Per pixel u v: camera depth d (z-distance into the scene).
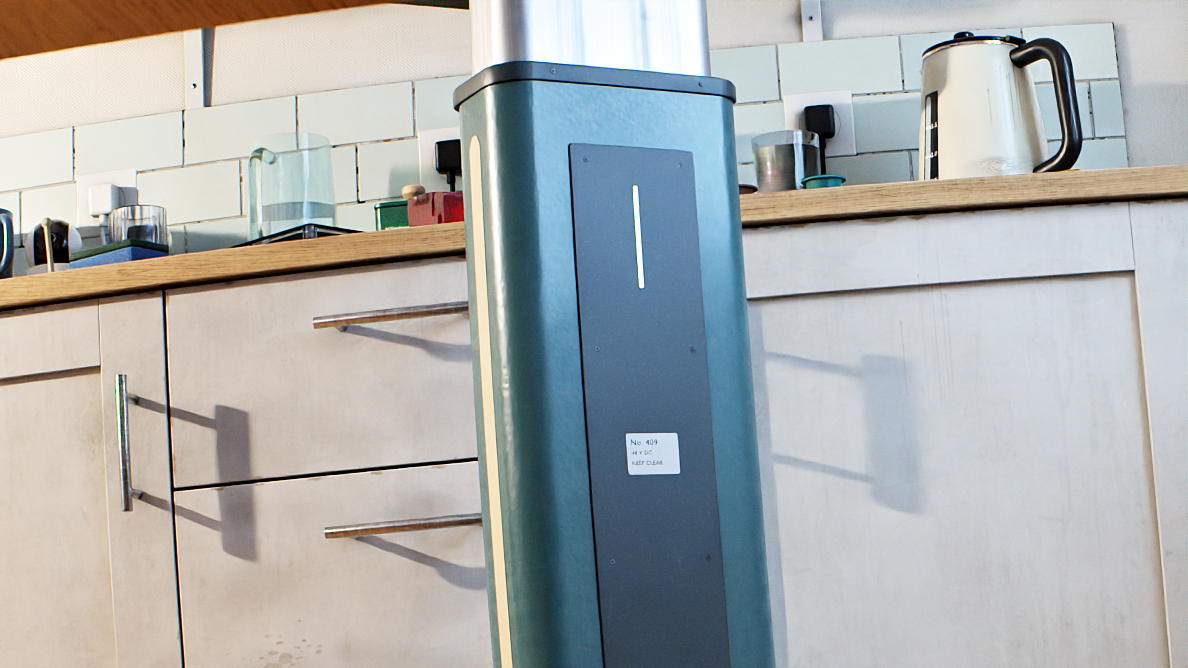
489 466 1.624
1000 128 2.268
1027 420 2.060
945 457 2.057
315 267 2.027
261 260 2.014
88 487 2.029
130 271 2.010
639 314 1.642
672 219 1.664
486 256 1.612
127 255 2.044
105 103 2.504
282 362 2.028
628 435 1.632
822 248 2.047
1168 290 2.058
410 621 2.031
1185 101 2.549
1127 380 2.064
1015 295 2.061
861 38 2.528
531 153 1.595
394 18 2.517
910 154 2.530
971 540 2.058
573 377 1.608
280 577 2.027
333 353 2.030
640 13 1.673
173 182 2.498
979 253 2.052
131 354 2.023
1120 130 2.537
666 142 1.666
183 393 2.025
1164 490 2.056
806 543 2.052
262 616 2.026
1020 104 2.284
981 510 2.058
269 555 2.027
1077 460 2.062
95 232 2.494
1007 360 2.060
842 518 2.054
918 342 2.057
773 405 2.052
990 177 2.039
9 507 2.025
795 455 2.053
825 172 2.510
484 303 1.617
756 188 2.126
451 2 1.862
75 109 2.502
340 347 2.030
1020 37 2.535
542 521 1.592
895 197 2.035
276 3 0.589
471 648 2.033
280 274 2.039
